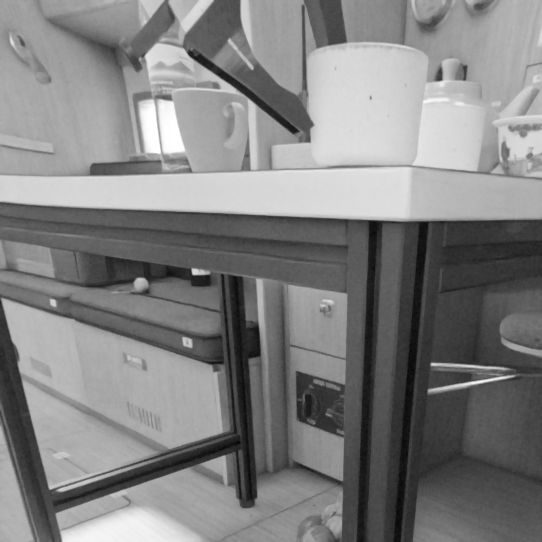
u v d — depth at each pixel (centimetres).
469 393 174.4
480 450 178.5
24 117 238.1
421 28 147.8
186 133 58.8
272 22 123.3
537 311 129.1
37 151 243.7
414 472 40.9
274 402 160.5
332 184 32.1
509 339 121.3
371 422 38.8
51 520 110.3
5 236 70.4
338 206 32.3
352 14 137.7
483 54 139.4
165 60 60.1
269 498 155.1
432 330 36.4
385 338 34.4
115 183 47.5
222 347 144.5
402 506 41.8
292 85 131.2
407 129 37.1
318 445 160.6
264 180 35.6
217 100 56.7
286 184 34.5
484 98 142.0
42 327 216.3
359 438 39.0
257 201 36.7
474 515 148.5
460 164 55.8
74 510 147.3
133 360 174.0
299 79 132.1
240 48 34.5
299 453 168.0
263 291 144.5
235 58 34.6
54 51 240.7
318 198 33.1
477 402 173.5
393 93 35.5
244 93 37.4
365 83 34.9
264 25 122.2
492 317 160.9
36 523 108.2
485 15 137.2
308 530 117.8
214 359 144.7
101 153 261.3
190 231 44.2
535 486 164.6
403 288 32.8
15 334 240.0
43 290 202.8
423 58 36.0
